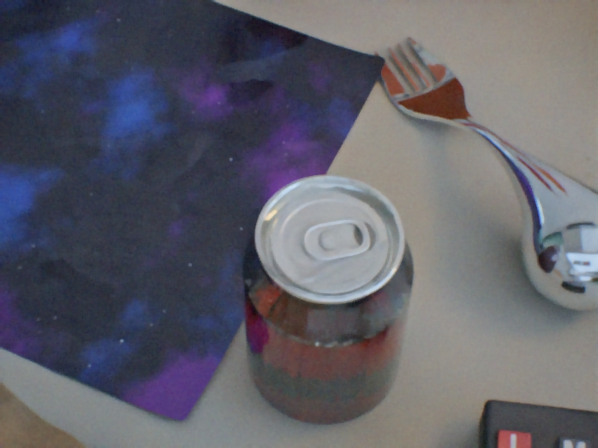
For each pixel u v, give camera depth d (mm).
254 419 561
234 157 634
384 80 658
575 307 569
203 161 632
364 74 661
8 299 591
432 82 661
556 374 574
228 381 571
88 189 623
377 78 658
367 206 503
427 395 568
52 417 561
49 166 631
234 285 595
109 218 614
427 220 616
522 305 592
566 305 570
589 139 642
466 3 690
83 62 665
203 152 635
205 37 675
